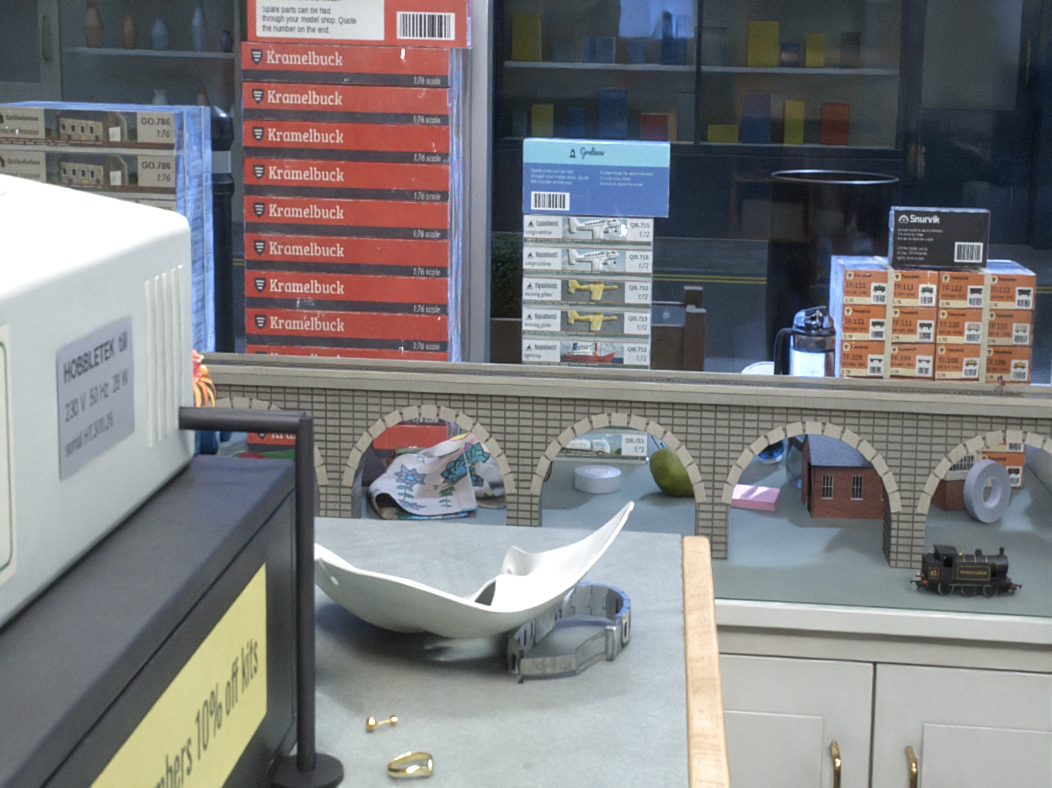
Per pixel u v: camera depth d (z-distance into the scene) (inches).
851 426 79.94
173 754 19.94
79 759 16.75
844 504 88.81
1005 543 85.31
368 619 30.55
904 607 75.15
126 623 18.88
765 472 98.00
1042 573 80.64
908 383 82.32
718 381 81.91
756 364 99.93
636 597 34.16
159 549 21.56
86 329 20.77
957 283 94.29
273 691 25.12
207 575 21.25
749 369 99.60
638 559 36.65
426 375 81.02
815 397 79.62
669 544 37.80
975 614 74.80
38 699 16.73
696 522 81.30
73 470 20.41
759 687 76.56
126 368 22.30
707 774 26.04
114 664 17.77
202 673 21.10
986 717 75.87
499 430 81.42
